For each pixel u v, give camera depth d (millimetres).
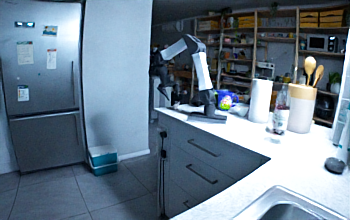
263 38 3323
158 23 6659
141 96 2262
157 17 5611
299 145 720
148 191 1712
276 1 3048
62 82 1696
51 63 1581
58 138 1759
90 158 1848
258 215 358
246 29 3648
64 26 1584
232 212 377
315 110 2740
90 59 1811
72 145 1868
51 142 1715
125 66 2064
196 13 4886
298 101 838
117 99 2085
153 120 3654
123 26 1945
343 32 2354
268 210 377
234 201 415
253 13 3422
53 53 1572
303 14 2562
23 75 1435
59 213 1242
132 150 2327
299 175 503
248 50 4086
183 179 1093
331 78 2414
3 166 1583
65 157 1834
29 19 1363
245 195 435
